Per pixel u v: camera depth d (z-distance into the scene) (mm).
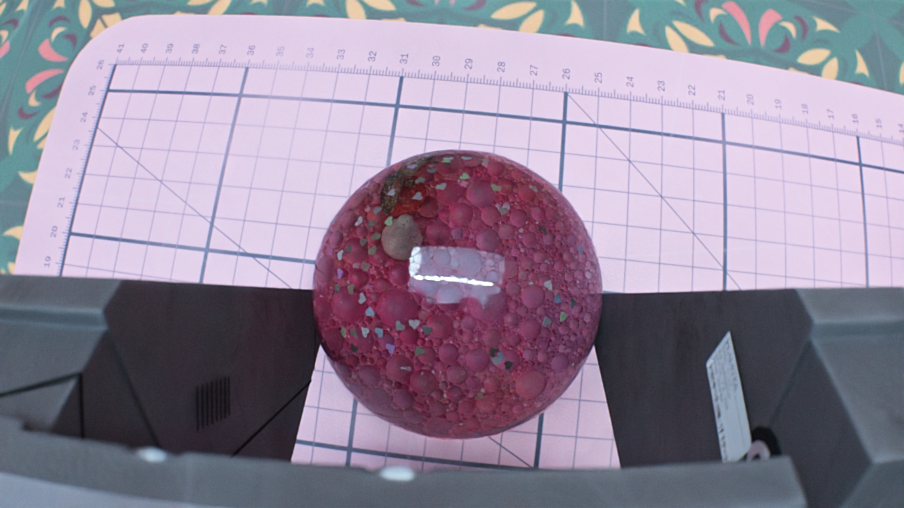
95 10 210
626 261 181
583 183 186
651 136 189
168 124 195
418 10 204
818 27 201
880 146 188
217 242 185
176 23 204
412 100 194
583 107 192
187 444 70
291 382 120
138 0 210
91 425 50
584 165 188
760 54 198
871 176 185
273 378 107
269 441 104
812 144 188
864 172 186
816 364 51
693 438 80
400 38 199
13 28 210
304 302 131
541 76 195
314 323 139
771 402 59
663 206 184
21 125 199
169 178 190
